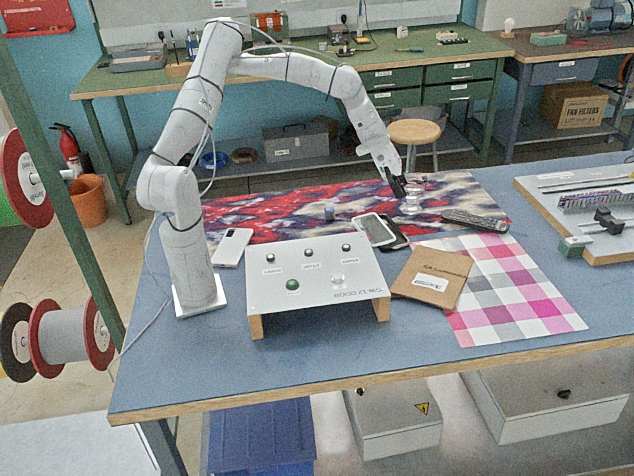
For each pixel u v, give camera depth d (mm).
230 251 1252
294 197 1477
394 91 2697
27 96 956
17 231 2985
